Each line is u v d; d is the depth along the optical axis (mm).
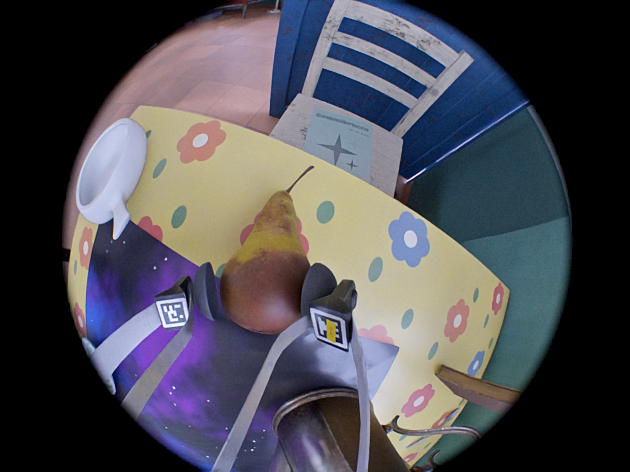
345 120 566
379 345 191
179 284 99
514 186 338
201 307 105
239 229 179
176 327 87
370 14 204
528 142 254
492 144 448
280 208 158
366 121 589
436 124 653
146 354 133
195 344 153
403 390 191
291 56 554
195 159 177
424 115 647
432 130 698
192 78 933
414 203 943
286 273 119
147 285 149
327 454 81
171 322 84
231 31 1094
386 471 50
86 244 123
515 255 302
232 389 153
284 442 113
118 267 140
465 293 229
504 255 341
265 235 140
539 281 199
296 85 741
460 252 234
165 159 169
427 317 209
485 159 488
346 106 792
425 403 195
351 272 196
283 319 116
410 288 208
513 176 343
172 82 891
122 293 137
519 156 309
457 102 484
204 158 180
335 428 112
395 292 204
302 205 195
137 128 119
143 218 156
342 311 77
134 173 130
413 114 496
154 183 163
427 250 220
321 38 325
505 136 370
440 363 207
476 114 472
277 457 96
